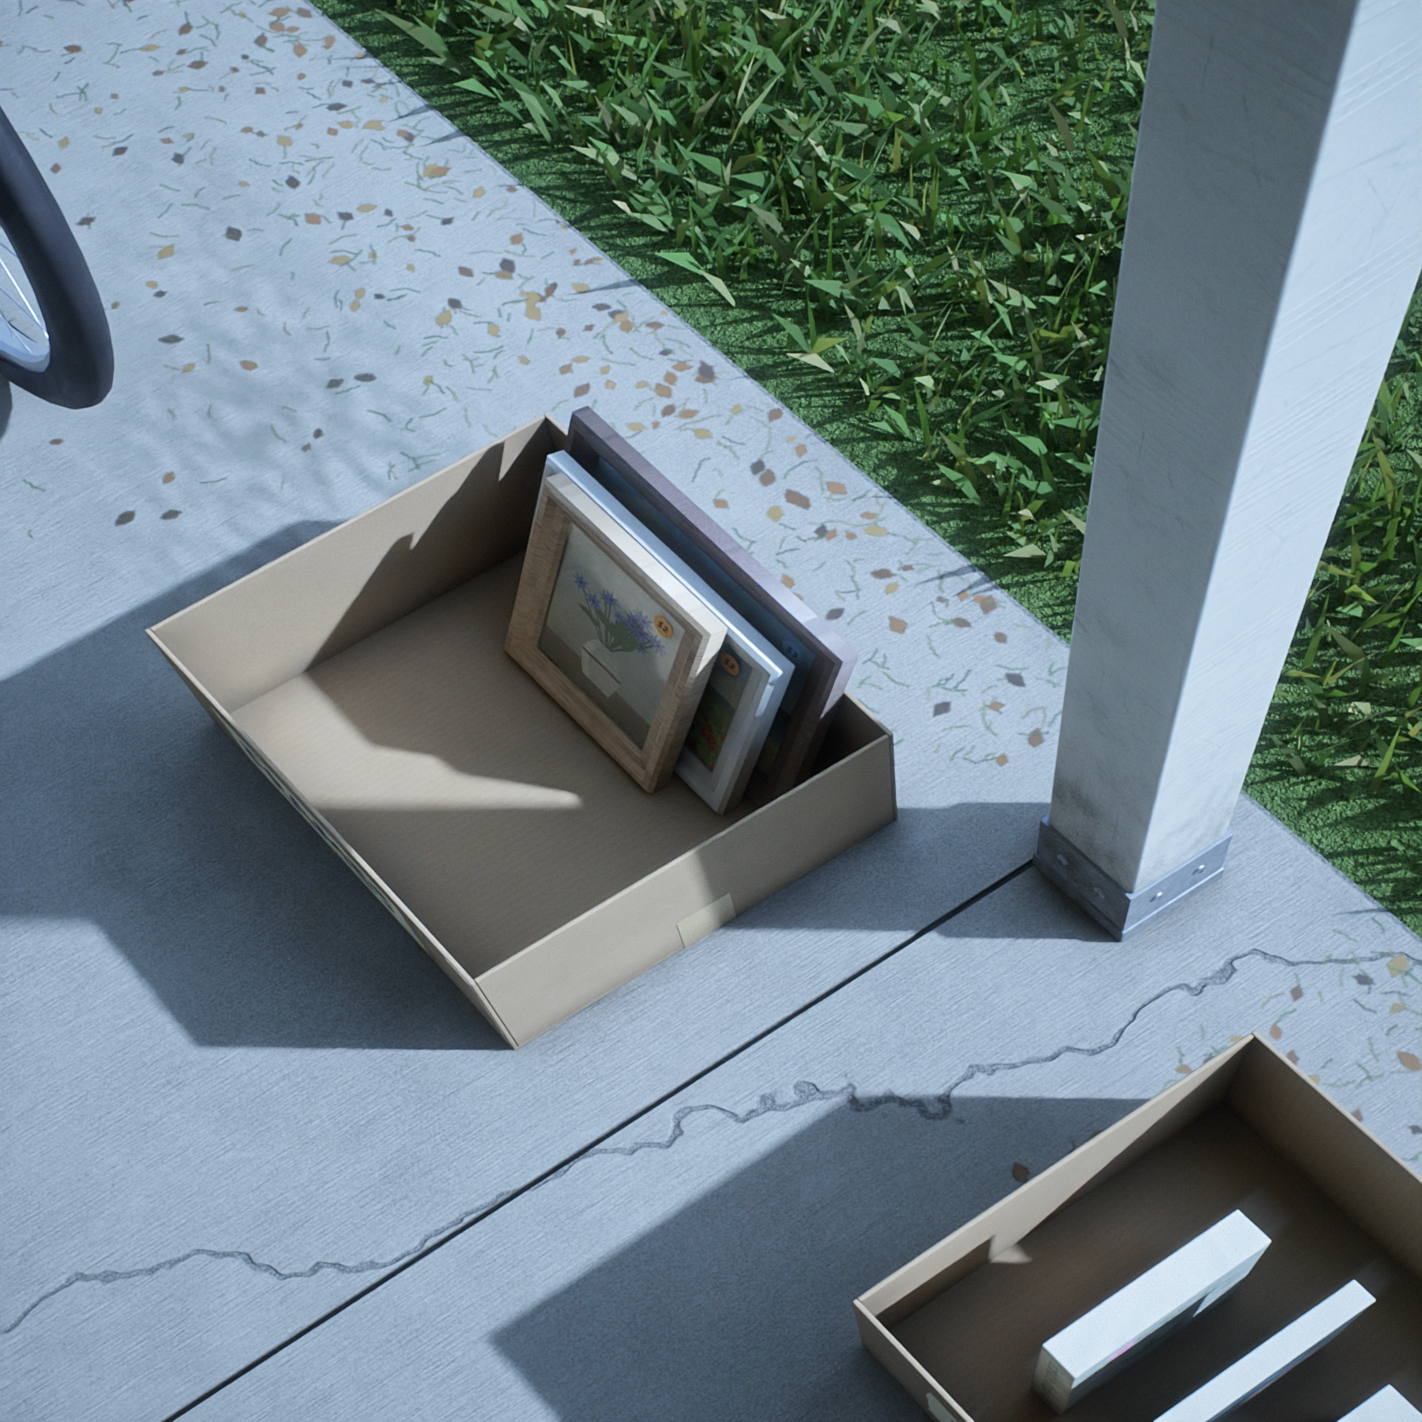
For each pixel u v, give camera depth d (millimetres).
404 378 2224
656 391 2197
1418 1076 1854
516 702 2052
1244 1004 1889
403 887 1980
